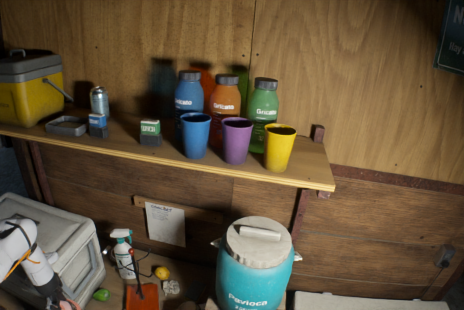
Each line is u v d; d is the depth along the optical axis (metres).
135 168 1.140
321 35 0.785
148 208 1.182
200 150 0.702
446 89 0.765
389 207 1.000
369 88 0.826
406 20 0.705
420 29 0.706
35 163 1.204
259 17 0.795
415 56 0.746
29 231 0.530
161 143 0.777
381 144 0.899
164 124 0.925
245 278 0.696
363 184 0.979
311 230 1.115
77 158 1.185
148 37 0.882
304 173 0.692
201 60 0.890
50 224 0.950
